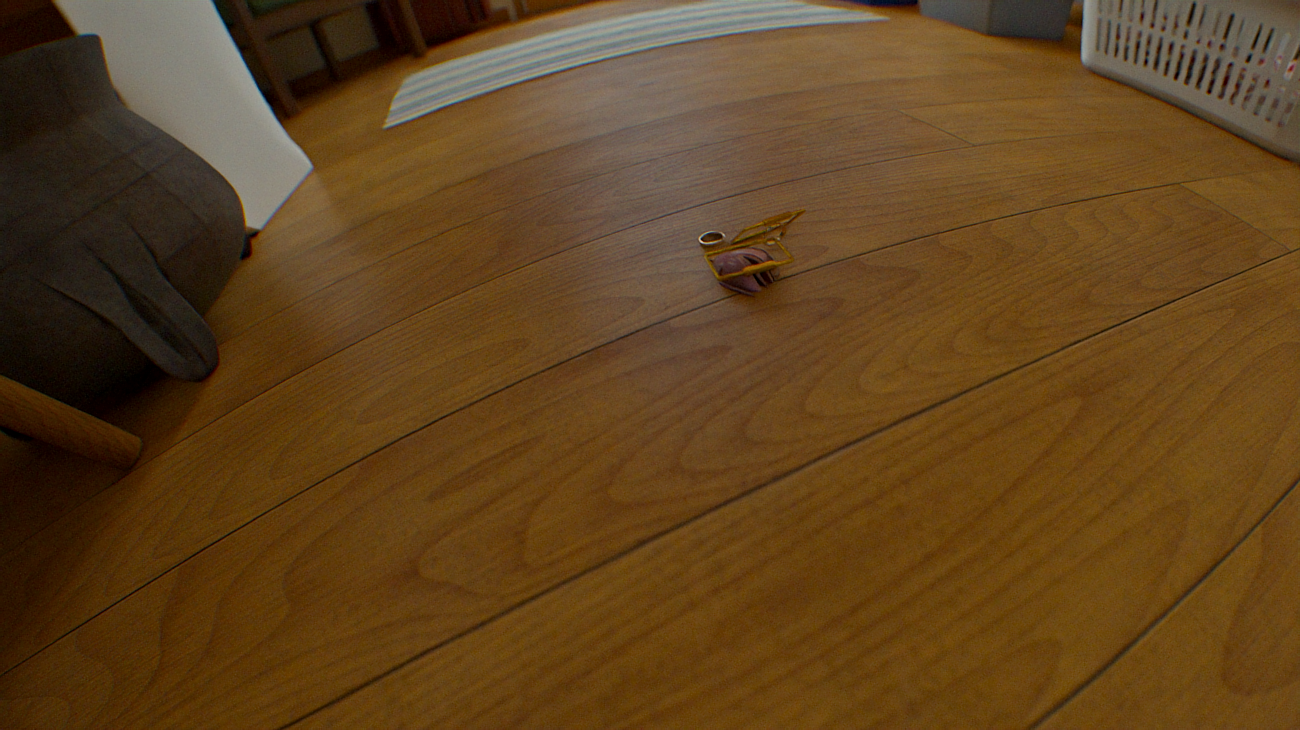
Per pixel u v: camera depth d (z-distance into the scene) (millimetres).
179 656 175
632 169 479
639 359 301
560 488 246
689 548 229
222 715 163
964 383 293
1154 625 212
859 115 577
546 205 437
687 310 329
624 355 303
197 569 205
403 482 246
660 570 223
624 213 417
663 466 255
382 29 1510
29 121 150
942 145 518
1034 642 208
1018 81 740
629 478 250
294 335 334
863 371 296
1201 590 221
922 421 275
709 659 201
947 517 242
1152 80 755
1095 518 243
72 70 166
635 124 575
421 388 289
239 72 456
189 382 306
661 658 200
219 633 186
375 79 1245
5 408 157
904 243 382
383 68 1419
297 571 211
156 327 260
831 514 241
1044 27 1045
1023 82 739
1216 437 277
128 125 220
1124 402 290
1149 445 271
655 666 198
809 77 700
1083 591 221
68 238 189
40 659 158
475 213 440
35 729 136
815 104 605
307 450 259
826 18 1096
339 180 573
